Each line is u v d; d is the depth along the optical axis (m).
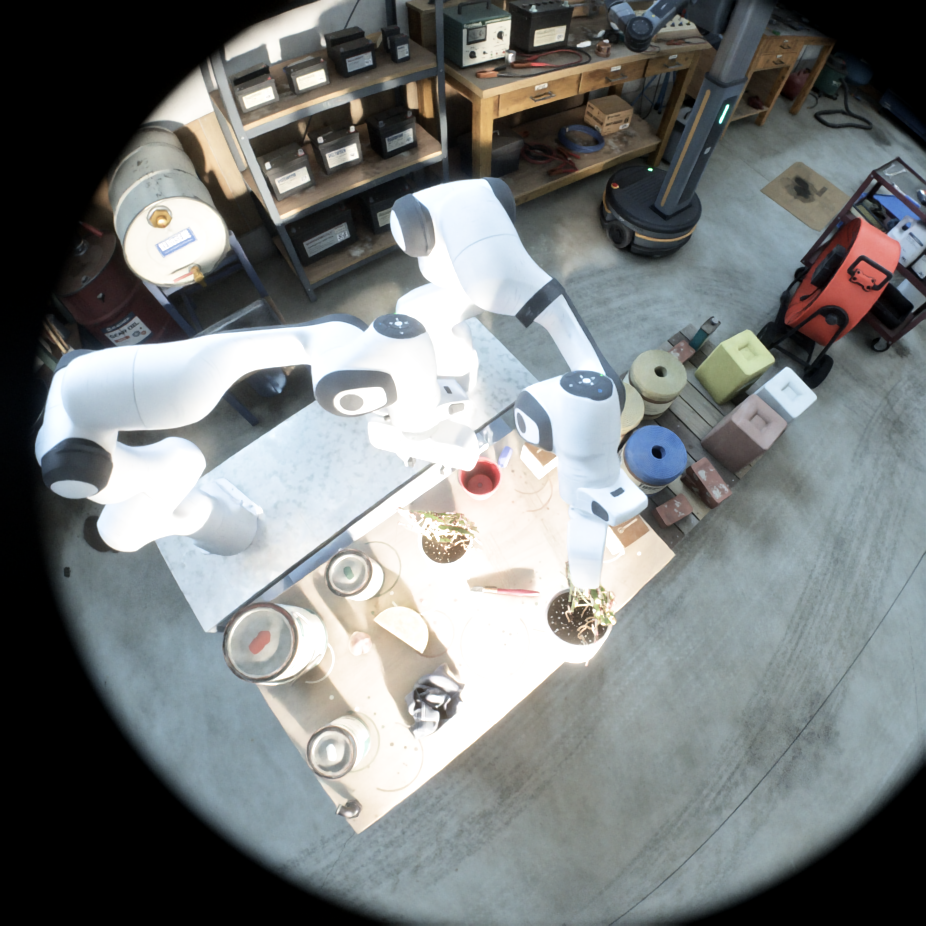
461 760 1.534
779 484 2.134
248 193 1.989
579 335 0.667
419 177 2.582
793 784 1.595
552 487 1.219
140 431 1.869
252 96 1.371
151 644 1.536
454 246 0.624
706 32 1.795
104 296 1.494
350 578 0.955
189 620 1.597
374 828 1.403
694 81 3.169
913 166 3.790
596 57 1.936
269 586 1.081
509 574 1.115
